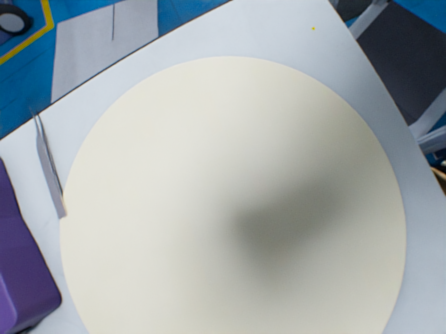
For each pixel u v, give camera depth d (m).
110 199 0.214
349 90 0.189
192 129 0.207
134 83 0.227
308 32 0.201
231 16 0.217
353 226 0.174
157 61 0.226
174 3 1.293
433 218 0.166
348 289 0.169
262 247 0.185
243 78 0.204
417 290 0.162
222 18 0.218
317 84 0.192
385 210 0.171
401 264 0.164
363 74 0.188
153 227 0.204
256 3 0.214
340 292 0.170
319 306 0.172
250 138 0.197
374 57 0.811
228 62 0.208
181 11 1.277
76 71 1.361
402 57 0.792
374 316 0.163
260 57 0.207
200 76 0.212
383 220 0.170
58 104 0.244
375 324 0.162
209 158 0.201
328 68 0.194
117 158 0.218
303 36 0.201
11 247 0.202
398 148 0.176
